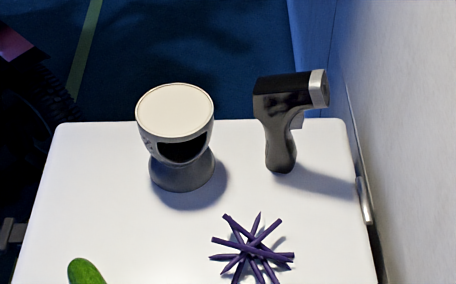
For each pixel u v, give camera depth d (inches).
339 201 31.61
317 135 35.13
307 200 31.72
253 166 33.55
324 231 30.28
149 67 77.41
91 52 80.08
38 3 89.07
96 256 29.62
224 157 34.11
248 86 74.14
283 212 31.20
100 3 88.47
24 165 57.47
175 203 31.84
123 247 29.95
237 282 28.10
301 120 29.98
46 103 54.92
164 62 78.06
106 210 31.65
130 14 86.25
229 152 34.37
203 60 78.11
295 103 28.56
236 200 31.86
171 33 82.62
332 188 32.25
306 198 31.82
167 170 31.97
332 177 32.80
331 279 28.31
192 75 75.99
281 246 29.71
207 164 32.45
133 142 35.18
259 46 79.90
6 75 56.25
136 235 30.45
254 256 29.03
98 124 36.40
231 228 29.40
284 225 30.61
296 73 28.68
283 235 30.18
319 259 29.11
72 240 30.35
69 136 35.70
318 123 35.85
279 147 31.33
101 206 31.85
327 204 31.49
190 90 31.12
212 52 79.27
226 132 35.54
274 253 28.78
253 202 31.73
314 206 31.42
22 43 54.20
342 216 30.91
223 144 34.84
